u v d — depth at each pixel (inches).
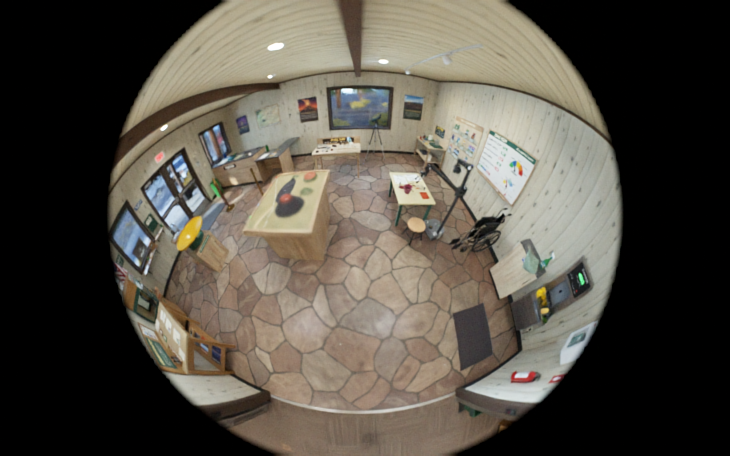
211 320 40.64
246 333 44.11
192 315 35.33
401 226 99.52
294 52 37.36
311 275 74.21
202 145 88.82
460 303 60.44
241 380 20.44
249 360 33.09
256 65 36.01
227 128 124.54
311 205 64.90
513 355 25.46
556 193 28.21
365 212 108.58
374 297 66.92
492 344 37.96
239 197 123.69
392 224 100.75
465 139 101.08
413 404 23.85
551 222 32.23
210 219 99.79
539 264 35.22
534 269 34.41
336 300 65.34
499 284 57.47
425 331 52.73
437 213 108.60
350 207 112.16
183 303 36.98
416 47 36.34
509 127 51.70
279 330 50.40
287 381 30.81
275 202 66.53
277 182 80.22
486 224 62.56
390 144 178.45
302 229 54.99
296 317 56.95
